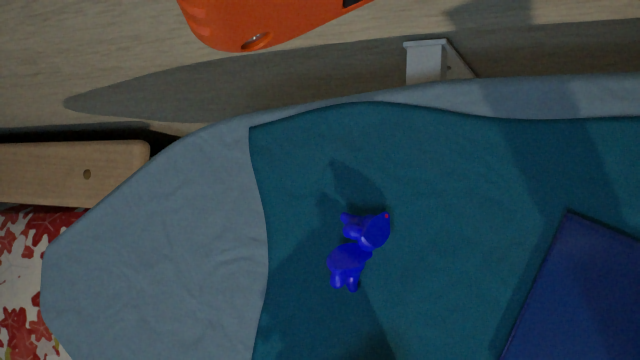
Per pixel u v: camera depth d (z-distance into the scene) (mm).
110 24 386
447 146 331
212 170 404
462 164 326
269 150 382
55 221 914
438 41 375
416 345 328
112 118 787
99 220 450
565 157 301
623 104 291
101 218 449
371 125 353
